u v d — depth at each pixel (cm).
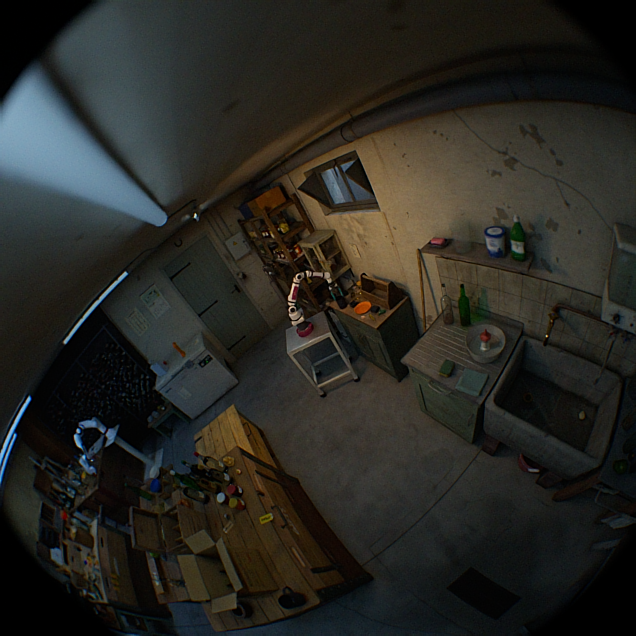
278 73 32.8
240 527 92.8
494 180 80.8
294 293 210.4
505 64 35.9
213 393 323.3
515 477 106.1
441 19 17.2
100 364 241.5
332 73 43.0
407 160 113.2
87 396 243.1
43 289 36.6
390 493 147.8
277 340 391.0
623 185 25.3
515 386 116.7
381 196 149.9
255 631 54.6
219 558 67.0
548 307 90.1
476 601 42.2
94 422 197.6
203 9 7.3
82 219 33.5
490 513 96.5
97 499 142.7
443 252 119.4
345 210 208.3
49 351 114.7
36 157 5.2
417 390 163.3
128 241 99.3
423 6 13.4
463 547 86.2
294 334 236.0
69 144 8.8
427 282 170.3
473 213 103.0
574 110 26.9
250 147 92.5
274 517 100.0
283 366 332.1
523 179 68.0
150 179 49.7
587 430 63.8
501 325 125.1
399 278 197.1
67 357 225.5
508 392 116.6
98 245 60.1
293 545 85.0
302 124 96.7
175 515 91.5
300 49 25.5
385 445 184.3
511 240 83.8
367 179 150.2
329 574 75.3
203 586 42.3
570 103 26.3
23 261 18.2
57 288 49.0
